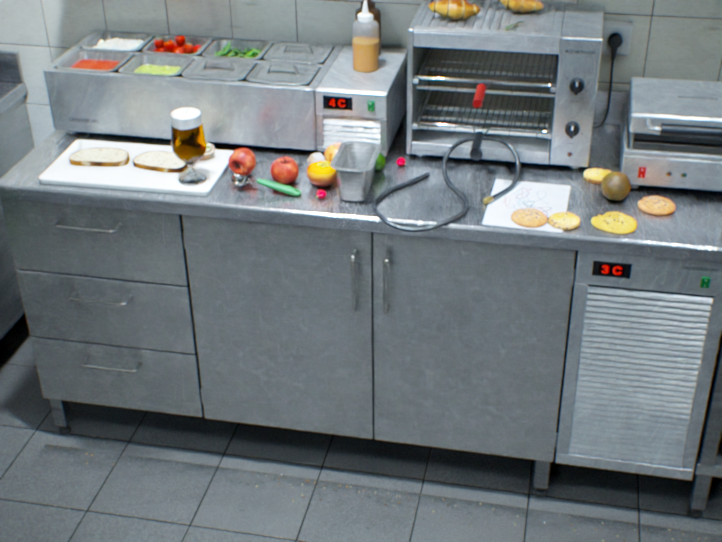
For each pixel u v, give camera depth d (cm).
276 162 274.5
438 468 311.0
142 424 329.6
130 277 286.4
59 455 317.8
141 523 293.3
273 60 297.6
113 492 303.9
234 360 294.2
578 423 282.8
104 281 288.9
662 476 285.0
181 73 294.8
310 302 278.7
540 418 283.2
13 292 348.8
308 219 264.1
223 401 302.9
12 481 308.4
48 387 313.8
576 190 271.9
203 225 272.9
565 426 282.9
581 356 270.6
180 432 326.1
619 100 303.2
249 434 324.9
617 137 299.5
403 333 277.8
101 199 273.6
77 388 311.6
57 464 314.4
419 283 268.8
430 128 289.6
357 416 295.7
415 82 276.5
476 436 290.8
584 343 268.8
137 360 301.3
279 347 288.6
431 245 262.3
